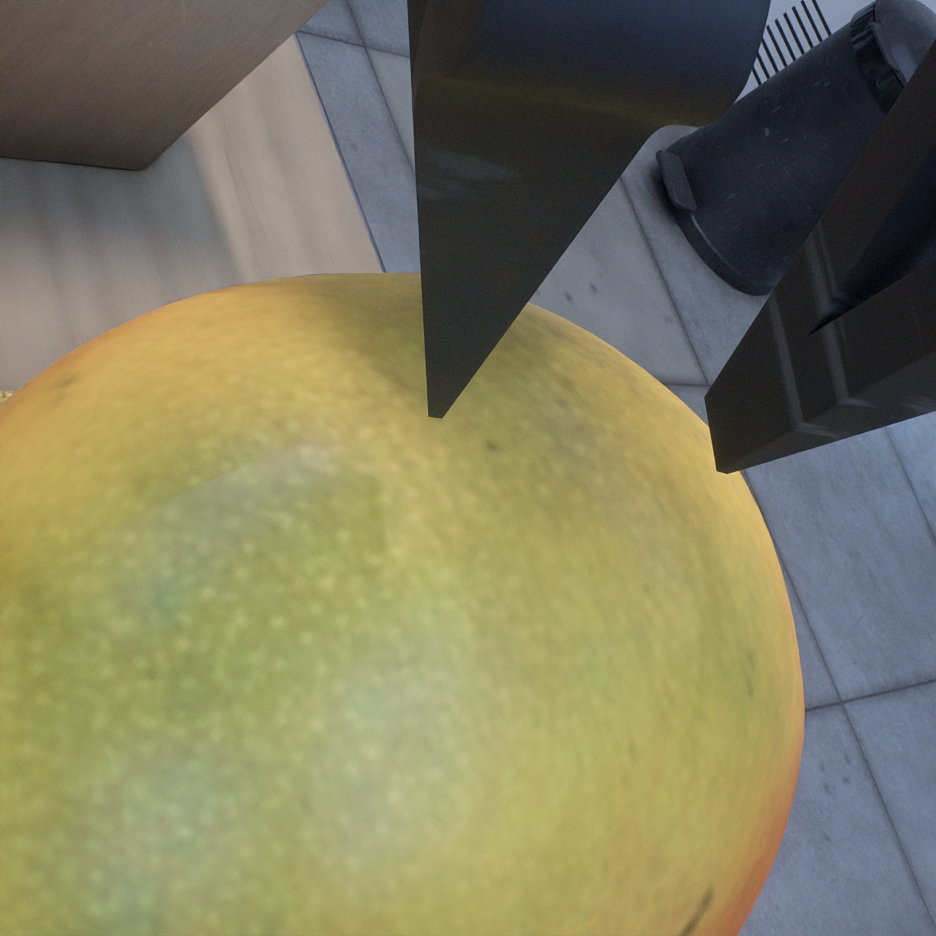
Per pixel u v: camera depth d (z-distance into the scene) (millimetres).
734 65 119
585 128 136
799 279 190
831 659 2282
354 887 186
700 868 218
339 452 200
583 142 137
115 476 197
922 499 2682
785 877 1998
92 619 187
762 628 228
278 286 230
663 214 2502
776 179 2426
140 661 184
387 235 2010
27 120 322
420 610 193
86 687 184
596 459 215
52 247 331
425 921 191
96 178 348
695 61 119
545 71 119
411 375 211
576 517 208
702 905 221
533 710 197
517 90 123
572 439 214
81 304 330
